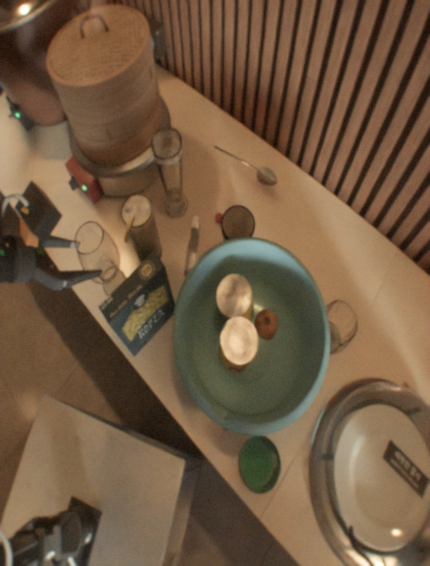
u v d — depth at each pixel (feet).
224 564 4.157
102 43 2.080
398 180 2.228
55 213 1.529
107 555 1.952
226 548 4.229
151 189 2.843
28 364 5.288
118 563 1.934
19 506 2.065
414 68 1.690
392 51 1.732
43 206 1.493
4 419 4.965
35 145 3.130
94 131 2.307
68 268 2.596
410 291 2.386
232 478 1.999
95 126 2.261
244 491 1.968
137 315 1.958
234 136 3.024
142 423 4.885
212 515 4.392
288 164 2.875
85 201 2.832
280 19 2.161
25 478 2.133
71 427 2.255
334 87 2.159
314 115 2.463
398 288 2.400
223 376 2.224
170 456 2.164
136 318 1.972
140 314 1.982
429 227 2.187
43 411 2.302
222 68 2.872
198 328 2.286
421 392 2.113
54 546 1.479
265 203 2.733
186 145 3.010
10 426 4.923
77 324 5.511
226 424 1.721
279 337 2.301
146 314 2.048
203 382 2.115
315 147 2.587
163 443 4.769
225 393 2.164
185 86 3.313
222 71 2.896
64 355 5.322
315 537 1.847
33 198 1.518
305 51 2.133
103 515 2.042
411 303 2.351
